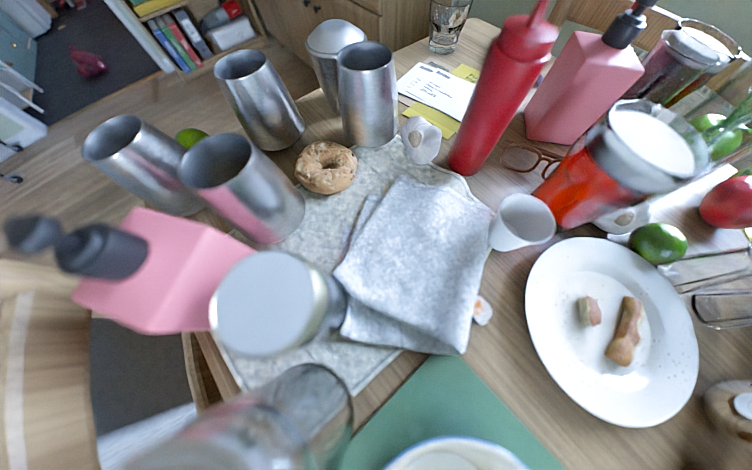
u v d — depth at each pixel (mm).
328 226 287
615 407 192
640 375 208
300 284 137
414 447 143
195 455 72
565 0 398
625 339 213
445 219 260
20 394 133
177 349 686
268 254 145
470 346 232
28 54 1867
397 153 331
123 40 1973
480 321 222
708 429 192
